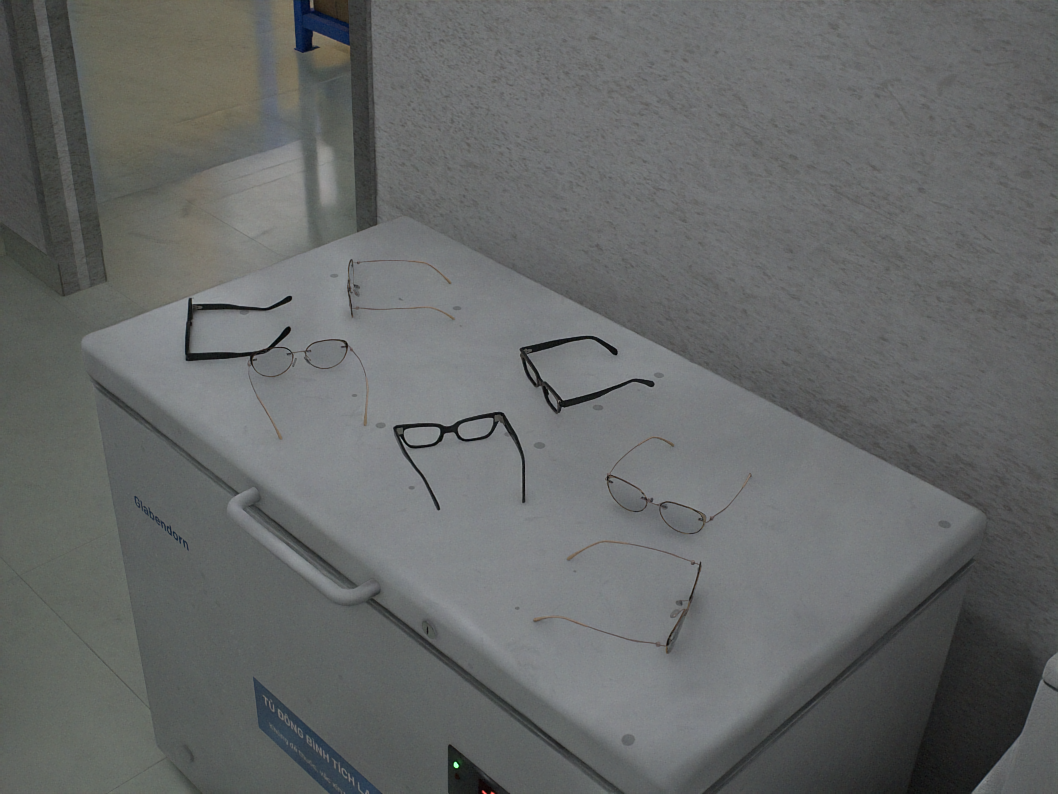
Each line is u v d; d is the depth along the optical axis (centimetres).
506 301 190.8
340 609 153.6
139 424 175.6
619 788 125.4
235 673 184.4
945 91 150.7
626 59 183.3
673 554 141.0
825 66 160.9
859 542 148.5
